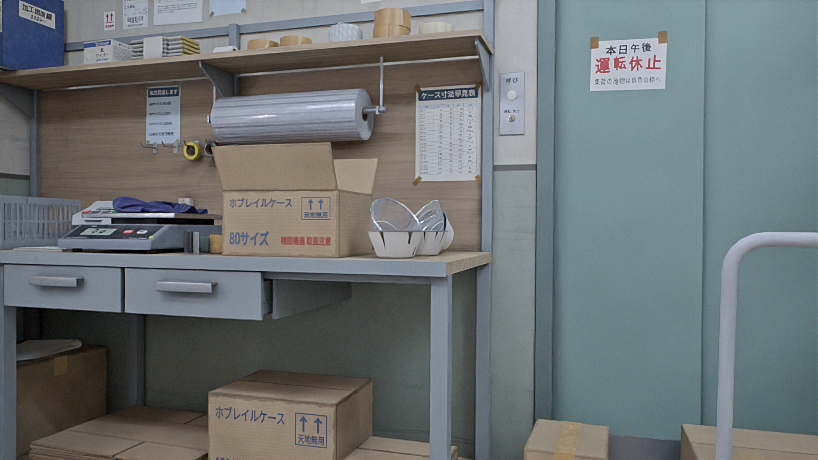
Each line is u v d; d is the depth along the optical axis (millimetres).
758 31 1736
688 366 1777
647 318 1809
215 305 1511
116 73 2135
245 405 1654
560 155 1880
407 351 1991
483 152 1880
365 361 2035
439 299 1359
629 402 1826
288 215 1513
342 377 1859
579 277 1866
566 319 1878
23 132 2402
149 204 1785
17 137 2377
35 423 1945
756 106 1739
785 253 1720
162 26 2263
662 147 1793
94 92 2341
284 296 1560
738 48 1751
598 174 1847
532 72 1866
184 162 2223
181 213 1702
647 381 1810
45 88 2378
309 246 1498
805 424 1709
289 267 1444
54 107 2399
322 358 2081
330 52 1860
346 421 1649
